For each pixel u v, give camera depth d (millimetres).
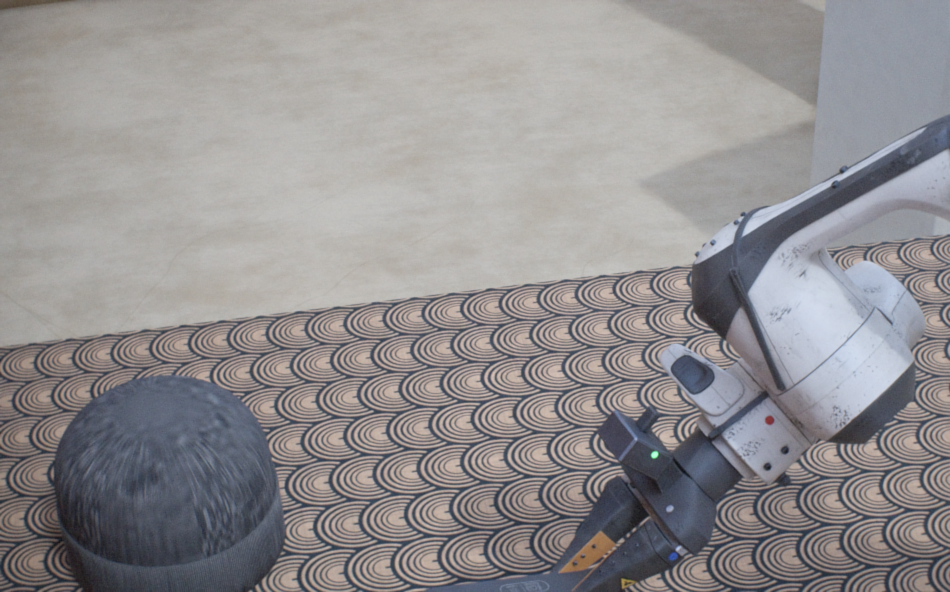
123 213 3644
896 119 3024
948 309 1919
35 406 1762
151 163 3829
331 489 1657
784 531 1606
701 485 1258
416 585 1544
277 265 3468
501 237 3558
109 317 3309
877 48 3005
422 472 1680
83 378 1805
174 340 1866
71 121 4008
